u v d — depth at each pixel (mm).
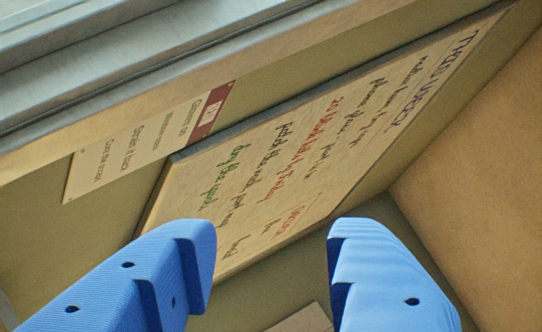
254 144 1288
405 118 1712
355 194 2172
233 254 1902
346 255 108
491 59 1744
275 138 1322
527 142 1902
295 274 2228
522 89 1854
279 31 954
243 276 2190
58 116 847
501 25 1552
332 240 113
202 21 899
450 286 2329
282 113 1217
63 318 101
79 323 100
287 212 1842
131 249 114
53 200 1047
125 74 869
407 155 2121
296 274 2229
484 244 2153
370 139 1695
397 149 1984
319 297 2220
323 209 2046
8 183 928
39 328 100
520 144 1922
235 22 911
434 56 1435
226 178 1359
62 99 836
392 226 2355
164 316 111
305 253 2258
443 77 1599
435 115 1901
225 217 1572
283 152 1416
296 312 2172
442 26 1346
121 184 1138
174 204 1320
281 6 942
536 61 1790
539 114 1841
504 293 2161
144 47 869
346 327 96
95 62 849
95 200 1133
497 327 2234
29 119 832
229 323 2133
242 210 1599
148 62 875
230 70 965
